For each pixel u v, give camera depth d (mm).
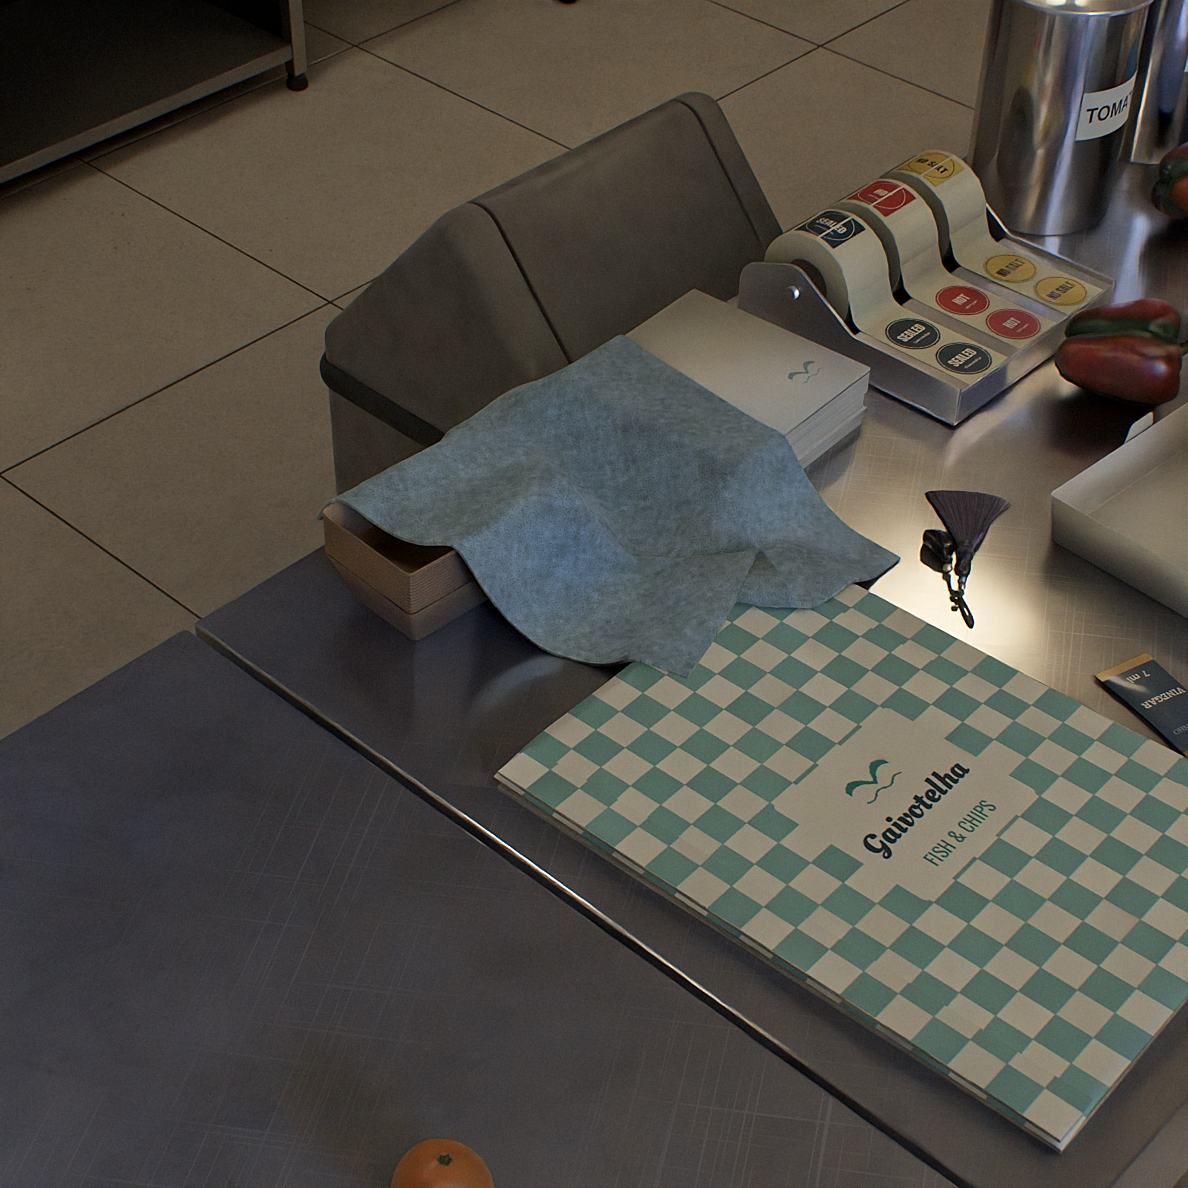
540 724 1290
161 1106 1076
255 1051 1103
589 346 1877
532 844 1216
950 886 1179
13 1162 1050
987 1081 1081
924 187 1622
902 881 1181
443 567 1304
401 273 1901
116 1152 1055
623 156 1932
